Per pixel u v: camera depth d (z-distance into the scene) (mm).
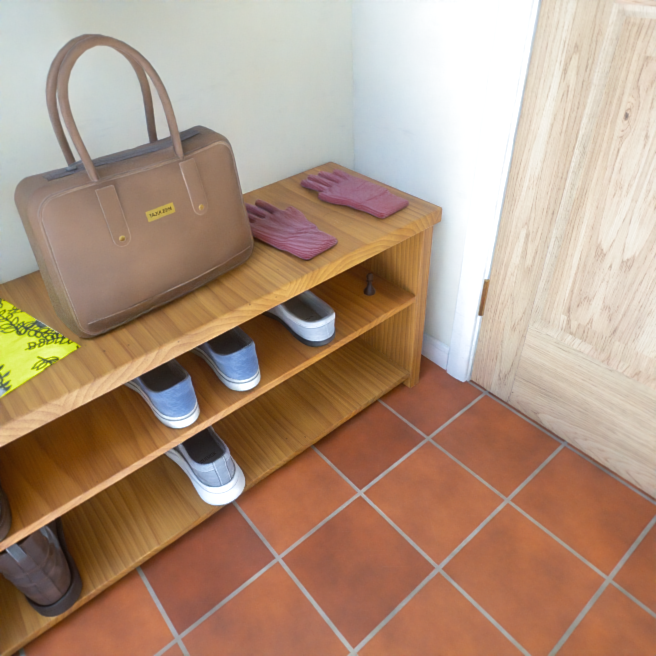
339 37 1021
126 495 980
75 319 661
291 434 1074
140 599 880
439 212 946
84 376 642
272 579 896
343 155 1174
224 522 983
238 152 996
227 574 906
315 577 895
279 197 1009
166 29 811
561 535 933
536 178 868
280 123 1026
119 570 868
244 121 973
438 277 1157
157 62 825
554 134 811
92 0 731
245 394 865
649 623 816
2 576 870
